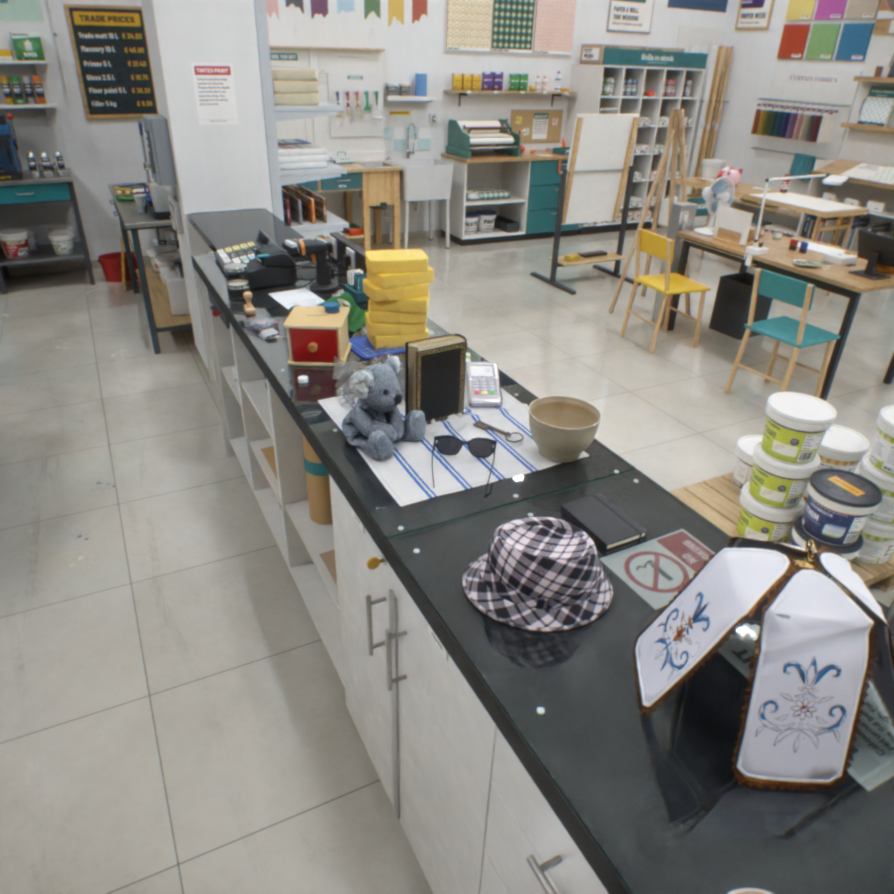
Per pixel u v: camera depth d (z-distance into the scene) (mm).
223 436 3680
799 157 7676
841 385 4504
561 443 1470
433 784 1411
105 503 3111
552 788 861
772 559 858
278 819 1851
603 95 7462
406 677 1418
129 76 5820
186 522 3005
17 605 2527
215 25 3430
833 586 816
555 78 7512
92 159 5994
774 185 8152
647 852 789
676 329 5353
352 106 6642
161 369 4422
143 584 2650
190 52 3435
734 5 8114
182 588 2637
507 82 7394
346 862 1756
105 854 1750
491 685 998
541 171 7442
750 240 4684
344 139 6767
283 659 2344
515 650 1058
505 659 1042
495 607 1103
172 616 2505
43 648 2350
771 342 5167
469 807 1235
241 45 3523
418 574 1207
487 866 1215
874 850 795
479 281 6334
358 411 1523
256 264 2589
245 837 1804
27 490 3183
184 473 3350
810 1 7266
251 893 1682
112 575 2689
